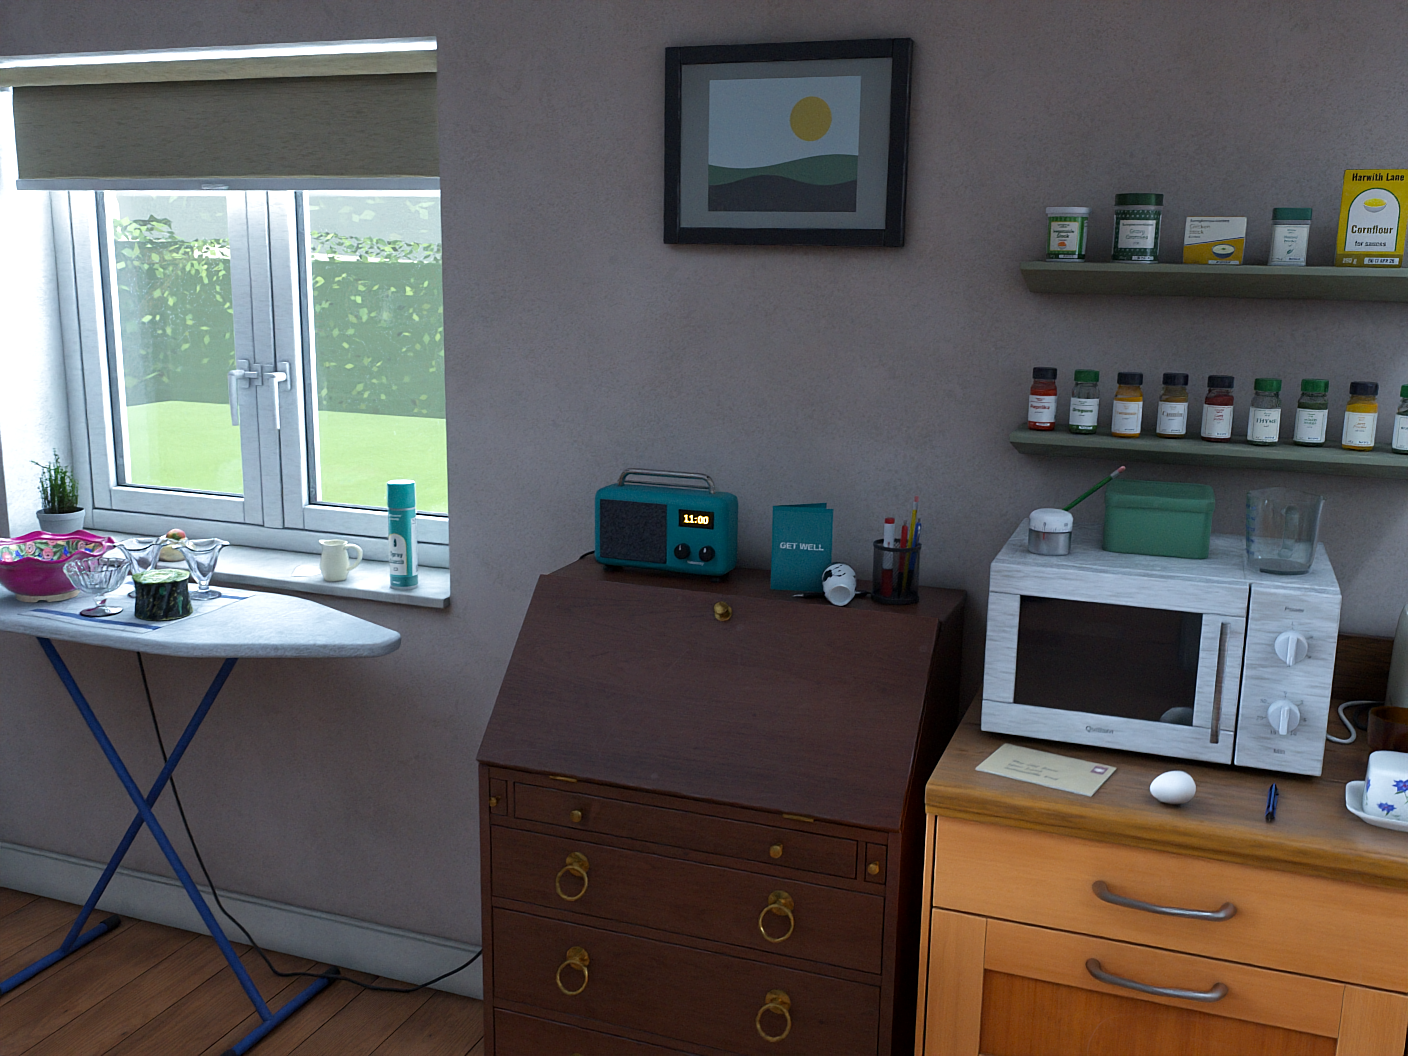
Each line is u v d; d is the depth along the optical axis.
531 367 2.591
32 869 3.327
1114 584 1.852
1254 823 1.687
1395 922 1.632
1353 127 2.023
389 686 2.853
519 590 2.695
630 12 2.389
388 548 3.029
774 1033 2.127
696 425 2.492
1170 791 1.723
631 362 2.515
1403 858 1.600
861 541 2.421
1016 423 2.283
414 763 2.868
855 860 2.021
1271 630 1.790
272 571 2.938
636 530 2.393
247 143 2.828
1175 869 1.716
